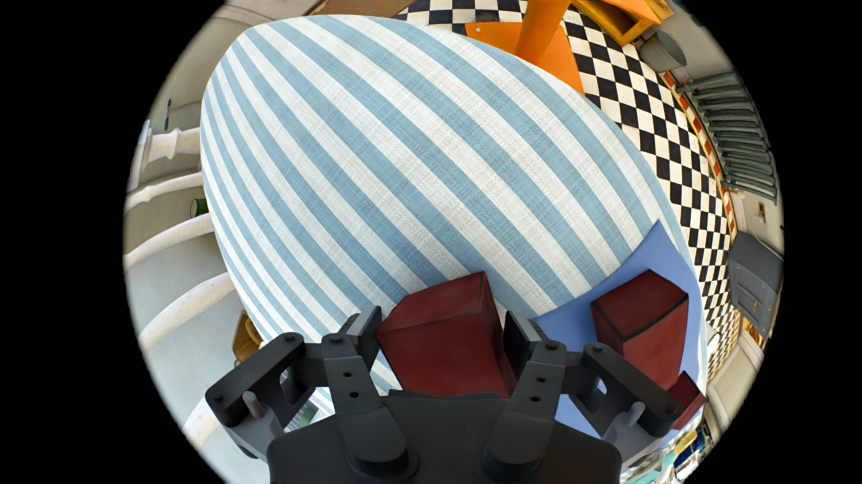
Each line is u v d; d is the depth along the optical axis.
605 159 0.129
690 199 0.879
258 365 0.057
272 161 0.149
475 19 0.816
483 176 0.140
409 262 0.155
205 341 0.607
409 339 0.108
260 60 0.129
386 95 0.133
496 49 0.123
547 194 0.138
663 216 0.131
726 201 0.817
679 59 0.526
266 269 0.170
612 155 0.128
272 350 0.068
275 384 0.058
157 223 0.514
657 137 0.844
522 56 0.756
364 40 0.124
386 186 0.146
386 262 0.157
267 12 0.530
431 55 0.125
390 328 0.112
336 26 0.121
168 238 0.158
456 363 0.108
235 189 0.158
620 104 0.840
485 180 0.140
